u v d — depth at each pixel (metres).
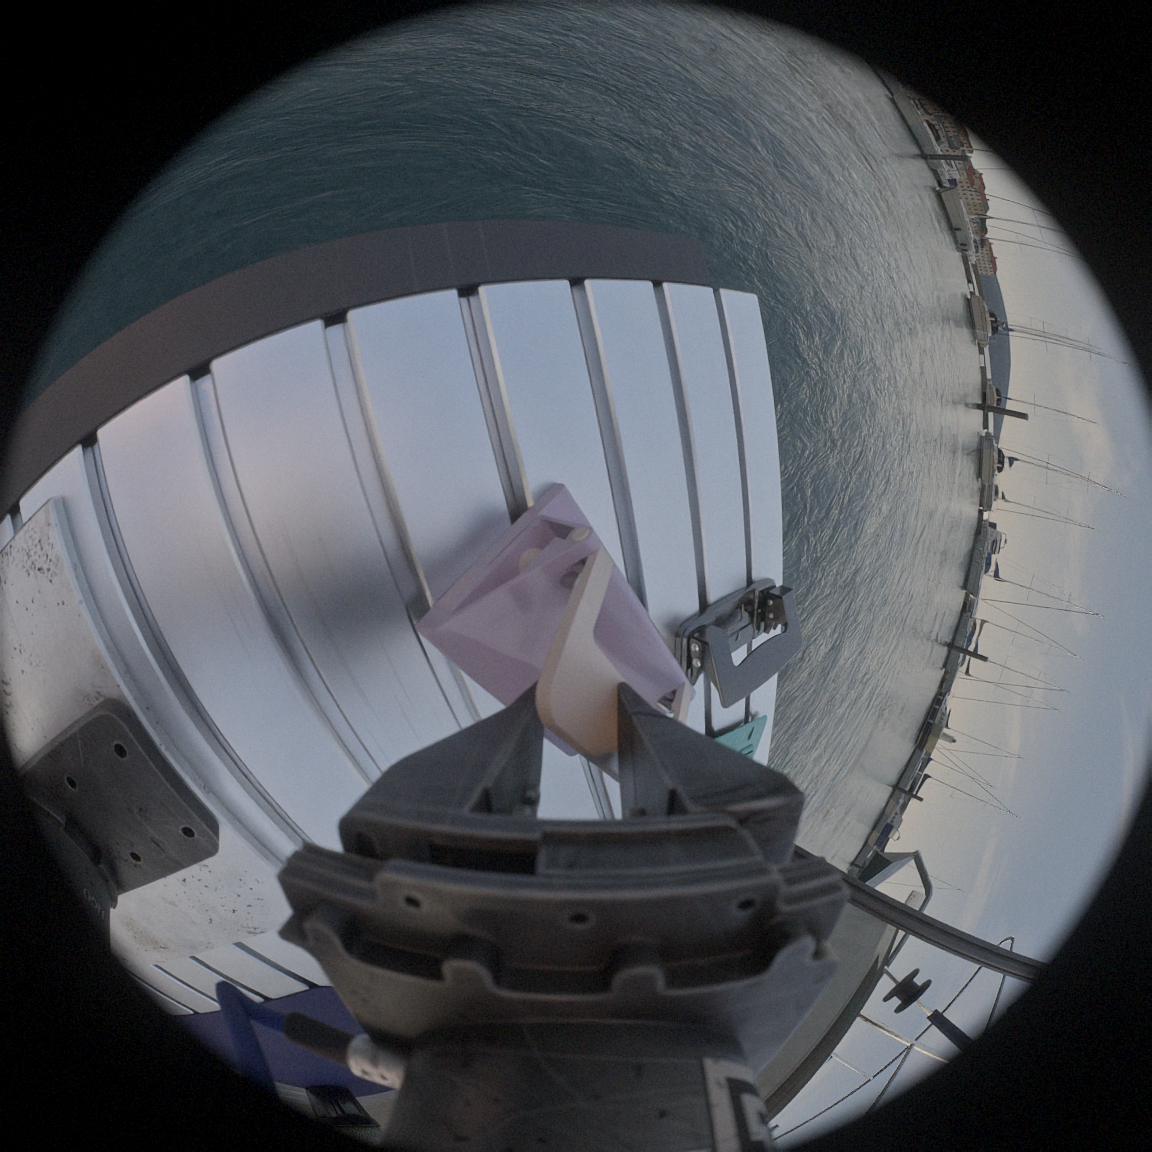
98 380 0.053
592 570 0.129
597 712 0.121
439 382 0.131
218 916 0.098
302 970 0.137
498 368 0.143
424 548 0.145
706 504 0.229
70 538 0.057
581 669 0.117
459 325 0.128
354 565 0.131
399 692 0.152
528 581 0.136
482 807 0.063
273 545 0.112
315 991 0.142
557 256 0.142
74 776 0.050
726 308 0.203
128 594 0.082
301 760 0.131
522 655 0.154
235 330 0.084
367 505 0.129
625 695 0.119
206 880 0.096
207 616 0.101
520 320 0.141
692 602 0.243
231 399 0.090
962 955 0.163
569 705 0.110
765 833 0.058
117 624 0.077
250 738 0.117
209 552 0.098
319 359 0.104
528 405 0.154
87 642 0.063
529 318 0.143
